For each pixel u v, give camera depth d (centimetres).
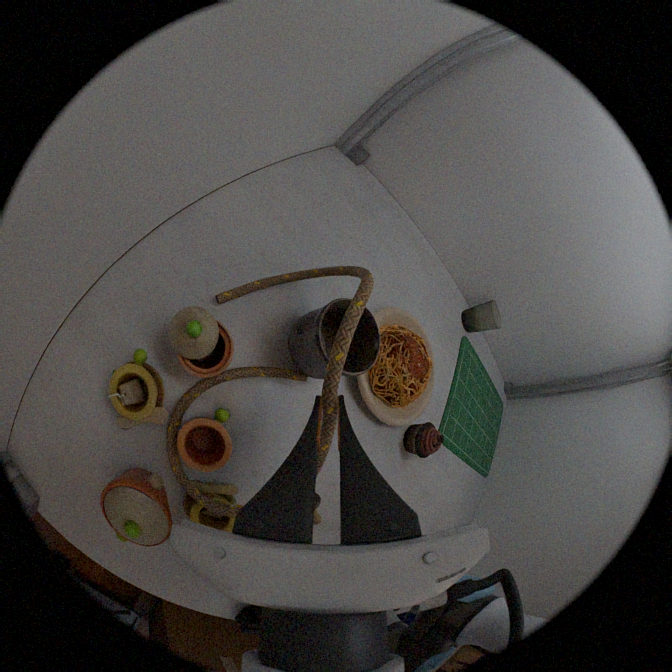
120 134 6.3
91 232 11.1
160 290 21.3
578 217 25.3
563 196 25.1
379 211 46.1
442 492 43.5
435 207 47.6
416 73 20.8
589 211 22.0
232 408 24.2
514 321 56.7
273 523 8.4
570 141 14.6
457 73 18.2
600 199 17.8
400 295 44.0
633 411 24.1
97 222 11.1
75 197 6.7
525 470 51.2
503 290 52.5
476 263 52.3
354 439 13.8
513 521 41.1
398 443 37.4
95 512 10.4
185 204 23.1
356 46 10.8
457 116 27.1
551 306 45.0
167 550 14.4
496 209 38.7
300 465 11.9
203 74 6.8
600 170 13.2
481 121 25.1
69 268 10.6
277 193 32.3
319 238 35.3
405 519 8.4
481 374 61.1
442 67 17.2
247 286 26.4
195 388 21.3
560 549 20.3
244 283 27.5
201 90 8.4
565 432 46.8
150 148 10.3
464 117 26.4
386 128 37.1
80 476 10.9
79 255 11.2
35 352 9.2
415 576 5.2
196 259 24.2
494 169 32.0
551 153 20.2
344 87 20.2
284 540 7.8
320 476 28.4
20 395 6.8
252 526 8.1
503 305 55.7
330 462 29.7
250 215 29.1
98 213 10.5
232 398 24.4
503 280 50.5
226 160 21.8
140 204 15.3
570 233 29.3
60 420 11.1
